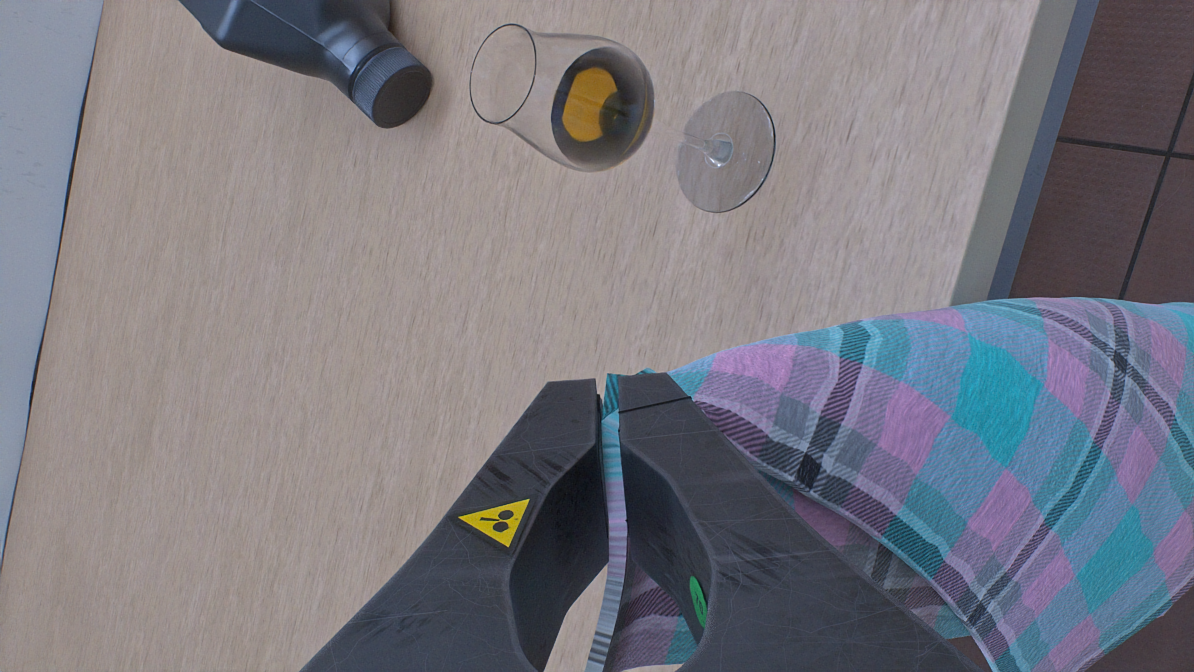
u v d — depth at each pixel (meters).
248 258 0.678
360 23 0.531
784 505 0.144
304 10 0.521
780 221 0.390
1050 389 0.268
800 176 0.385
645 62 0.445
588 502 0.164
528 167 0.492
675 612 0.207
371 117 0.530
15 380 0.931
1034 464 0.261
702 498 0.147
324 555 0.588
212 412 0.696
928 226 0.348
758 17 0.405
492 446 0.495
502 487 0.154
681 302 0.420
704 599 0.145
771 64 0.399
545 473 0.156
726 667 0.119
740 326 0.399
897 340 0.239
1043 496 0.267
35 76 0.876
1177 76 1.032
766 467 0.200
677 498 0.149
